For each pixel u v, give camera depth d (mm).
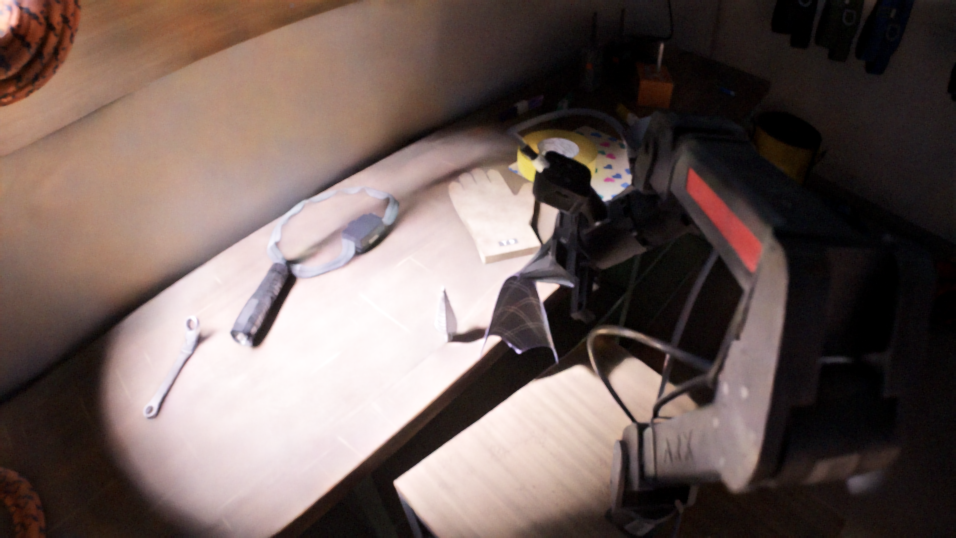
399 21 918
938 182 1793
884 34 1458
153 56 593
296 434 595
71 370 650
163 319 728
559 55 1362
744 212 255
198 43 636
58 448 554
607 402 634
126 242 704
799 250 186
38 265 595
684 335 1647
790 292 184
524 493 552
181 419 603
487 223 850
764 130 1954
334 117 918
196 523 503
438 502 545
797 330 186
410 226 875
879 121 1866
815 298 184
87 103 549
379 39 906
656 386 648
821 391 201
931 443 1272
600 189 941
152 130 661
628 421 614
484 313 733
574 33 1365
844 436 193
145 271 753
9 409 592
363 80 927
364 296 760
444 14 991
